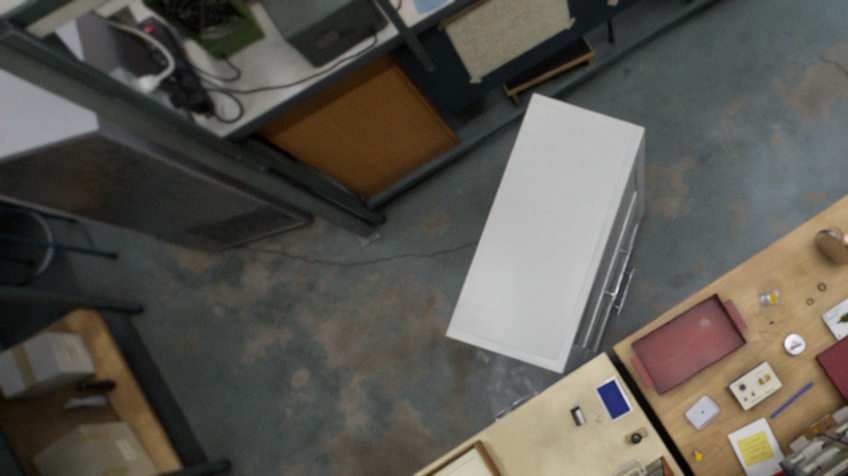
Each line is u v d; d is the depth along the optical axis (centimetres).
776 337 124.8
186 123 118.1
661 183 217.3
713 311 124.9
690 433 122.4
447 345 210.2
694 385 123.5
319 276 212.9
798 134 219.7
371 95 158.4
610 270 165.4
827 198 216.9
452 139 202.1
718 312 124.9
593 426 117.1
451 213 215.7
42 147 130.3
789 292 125.9
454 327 134.5
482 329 134.5
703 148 218.9
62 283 212.2
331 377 208.7
